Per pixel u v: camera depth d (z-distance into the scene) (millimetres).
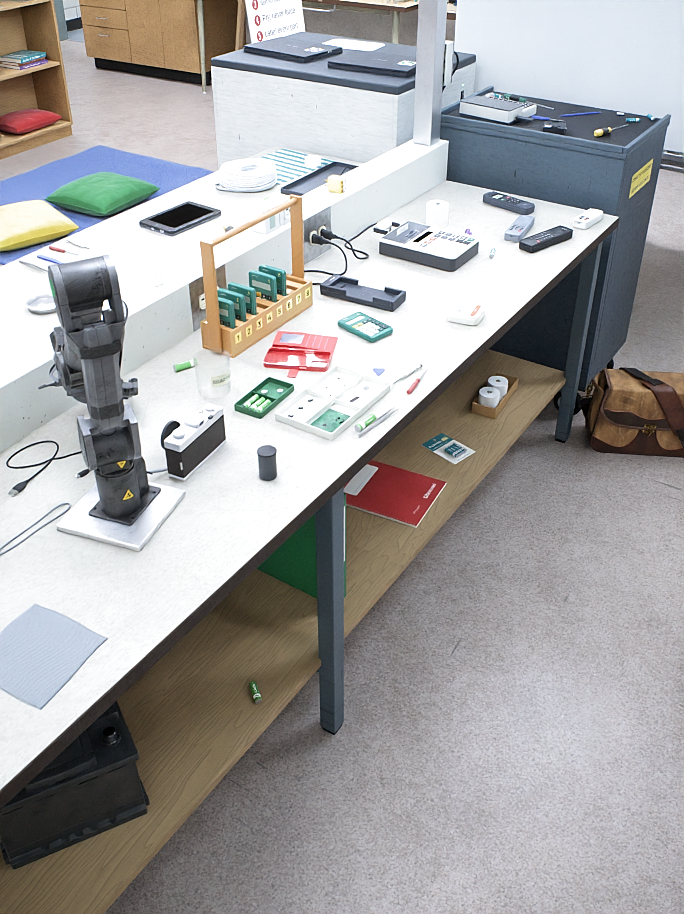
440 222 2461
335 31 6491
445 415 2663
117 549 1413
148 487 1506
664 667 2194
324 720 2023
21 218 4238
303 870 1777
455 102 2872
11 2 5168
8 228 4171
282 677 1870
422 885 1751
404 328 2000
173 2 6453
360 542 2210
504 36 3108
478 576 2458
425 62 2546
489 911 1707
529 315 2934
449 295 2133
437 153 2680
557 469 2849
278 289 1992
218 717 1787
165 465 1591
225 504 1503
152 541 1428
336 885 1752
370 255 2321
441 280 2199
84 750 1499
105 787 1535
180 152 5445
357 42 3288
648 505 2702
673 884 1745
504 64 3157
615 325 3024
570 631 2293
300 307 2050
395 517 2275
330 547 1706
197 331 1991
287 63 3032
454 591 2412
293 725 2062
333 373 1839
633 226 2816
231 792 1921
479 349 1935
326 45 3165
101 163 5275
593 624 2312
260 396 1762
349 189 2373
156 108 6253
